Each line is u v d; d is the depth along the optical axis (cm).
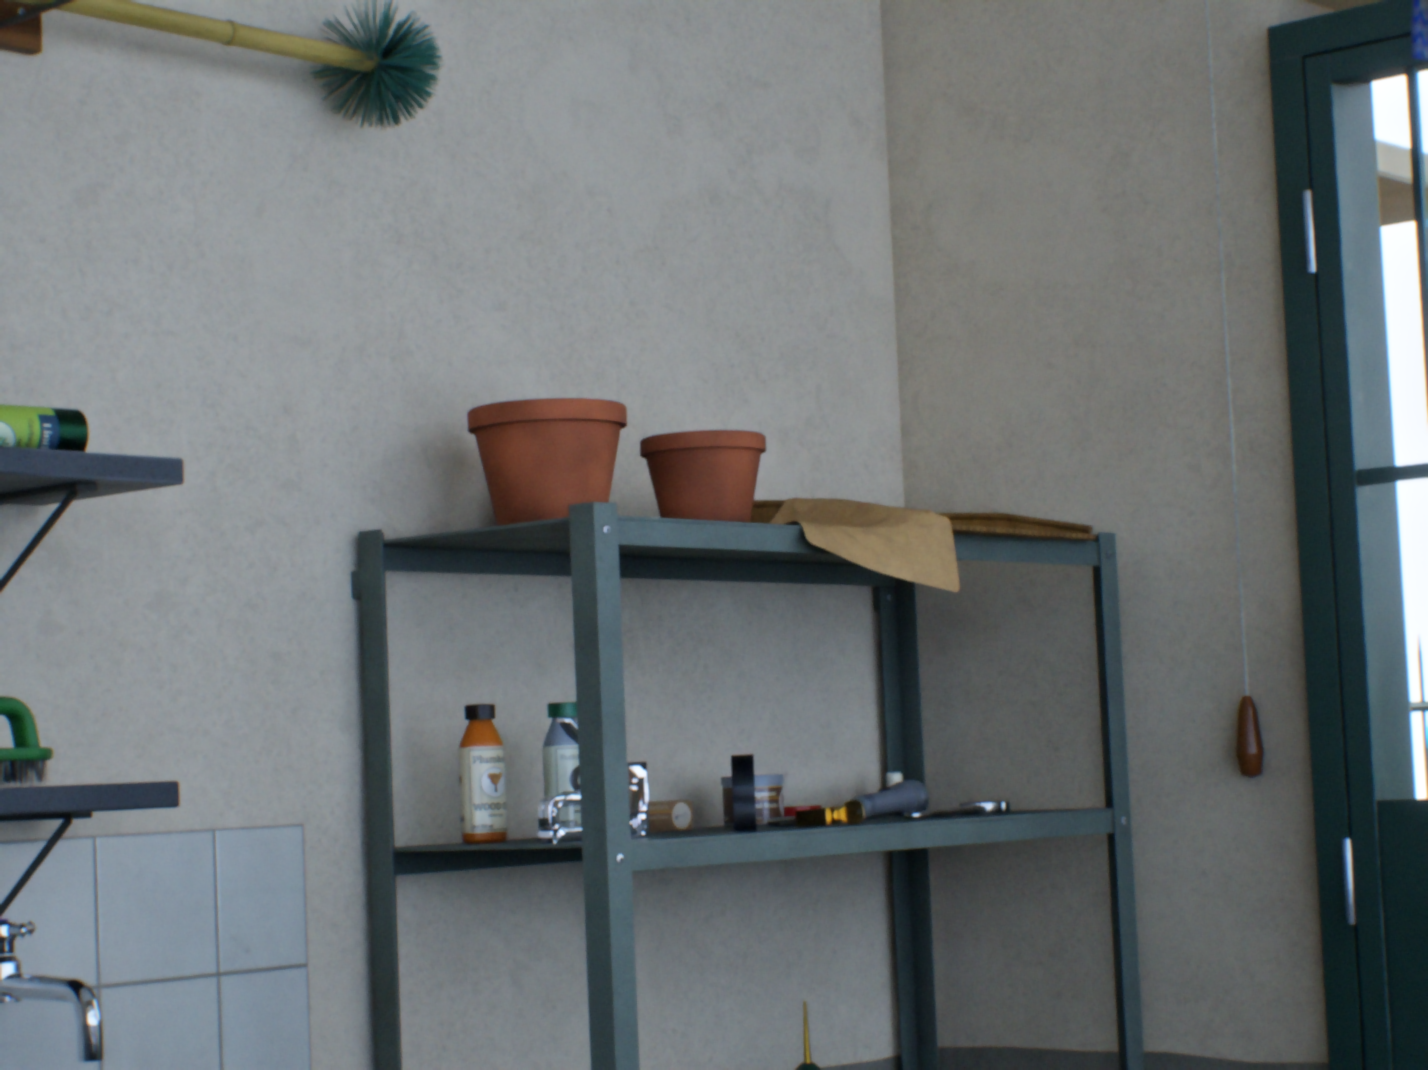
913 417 392.5
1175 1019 362.8
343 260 319.7
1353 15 347.6
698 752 357.1
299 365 313.5
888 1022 380.8
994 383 384.0
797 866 369.5
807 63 385.3
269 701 306.4
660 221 360.2
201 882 297.1
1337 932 344.9
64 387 289.9
